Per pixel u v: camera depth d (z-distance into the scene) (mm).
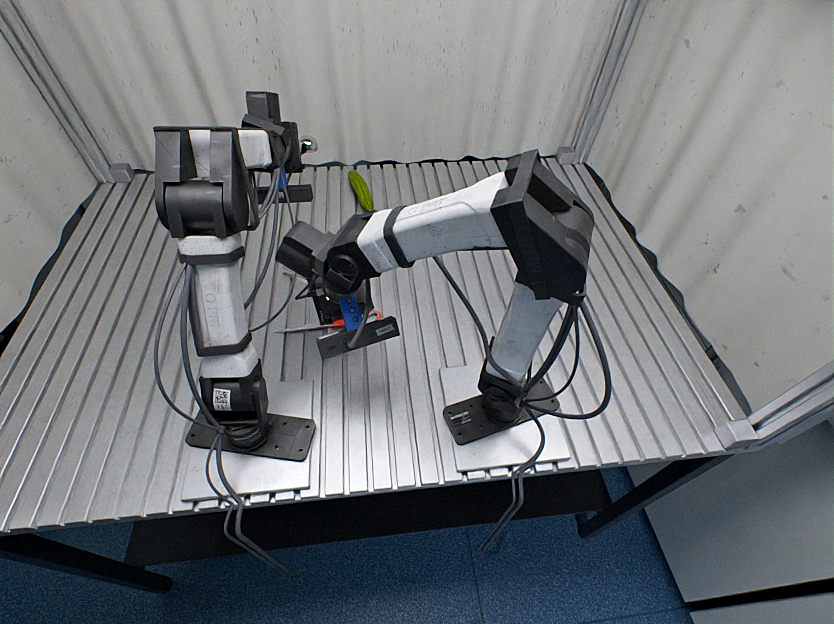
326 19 943
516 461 683
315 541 1137
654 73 961
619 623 1232
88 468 668
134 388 770
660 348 845
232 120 1097
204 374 581
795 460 837
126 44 939
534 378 552
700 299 867
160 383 509
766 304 726
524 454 690
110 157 1131
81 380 763
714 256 839
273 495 662
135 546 1117
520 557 1331
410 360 810
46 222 952
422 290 923
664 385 792
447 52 1028
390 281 937
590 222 440
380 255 503
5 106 867
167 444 695
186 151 519
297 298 667
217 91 1034
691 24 832
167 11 908
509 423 703
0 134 855
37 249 920
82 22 895
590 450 709
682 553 1184
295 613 1225
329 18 939
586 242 418
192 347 814
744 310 771
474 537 1362
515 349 561
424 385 777
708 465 819
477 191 428
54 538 1326
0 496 638
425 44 1005
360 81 1062
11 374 777
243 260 982
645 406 763
